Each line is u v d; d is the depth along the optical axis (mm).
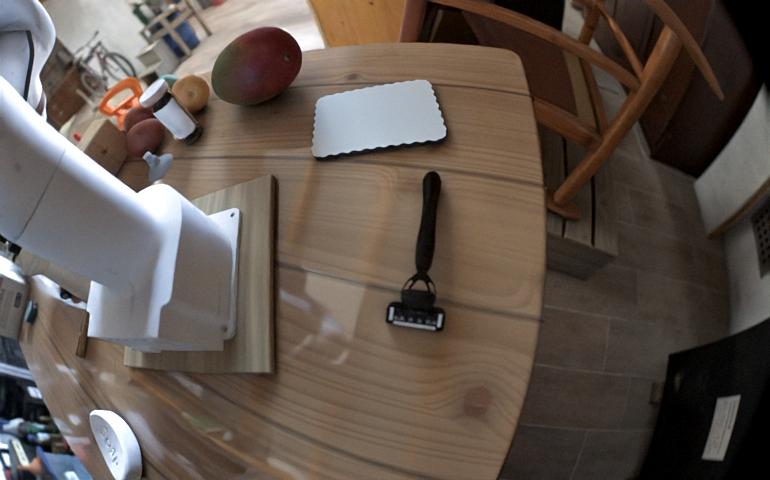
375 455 169
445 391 174
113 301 197
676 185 627
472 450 149
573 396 609
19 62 121
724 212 325
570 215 619
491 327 181
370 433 178
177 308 187
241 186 304
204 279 215
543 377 682
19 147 93
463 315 191
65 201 128
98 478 219
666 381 392
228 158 349
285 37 292
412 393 181
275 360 224
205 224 237
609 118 892
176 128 365
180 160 390
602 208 599
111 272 174
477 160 237
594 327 665
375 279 225
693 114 370
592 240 736
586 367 627
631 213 724
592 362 624
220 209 301
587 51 273
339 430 185
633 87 249
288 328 232
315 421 193
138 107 441
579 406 585
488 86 267
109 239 162
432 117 265
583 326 685
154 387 249
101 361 290
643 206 703
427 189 229
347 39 1023
